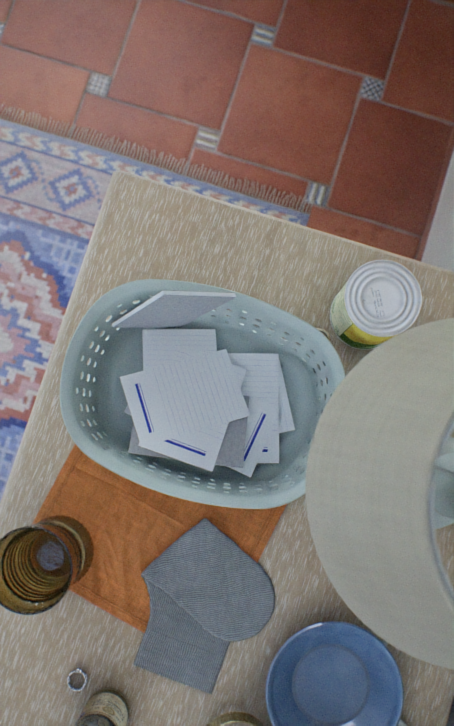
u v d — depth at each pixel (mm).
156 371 751
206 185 1845
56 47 1890
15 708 753
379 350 516
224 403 749
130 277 804
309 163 1858
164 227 810
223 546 764
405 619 414
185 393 747
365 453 425
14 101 1873
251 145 1863
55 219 1833
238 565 763
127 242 808
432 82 1883
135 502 775
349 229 1839
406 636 443
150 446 722
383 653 733
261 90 1879
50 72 1882
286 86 1880
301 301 802
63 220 1833
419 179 1854
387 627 461
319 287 803
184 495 685
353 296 701
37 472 780
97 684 756
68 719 752
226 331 788
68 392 699
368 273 704
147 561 769
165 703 754
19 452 783
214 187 1845
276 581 768
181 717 752
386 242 1835
